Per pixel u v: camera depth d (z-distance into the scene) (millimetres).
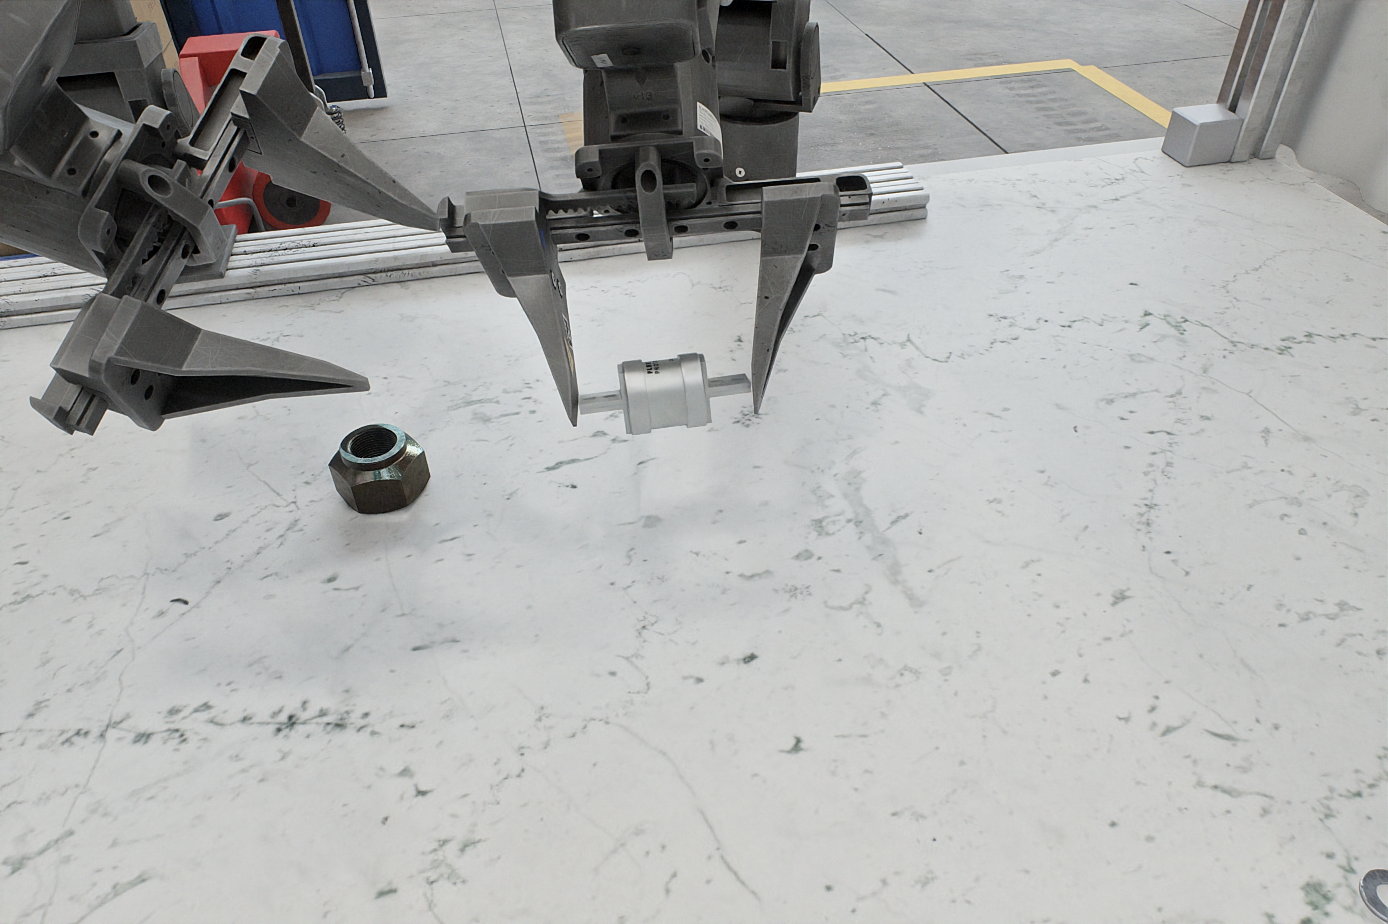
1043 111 3003
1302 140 799
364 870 353
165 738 398
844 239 714
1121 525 481
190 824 368
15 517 501
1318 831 357
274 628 441
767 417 553
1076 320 624
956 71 3289
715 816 366
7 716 407
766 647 427
